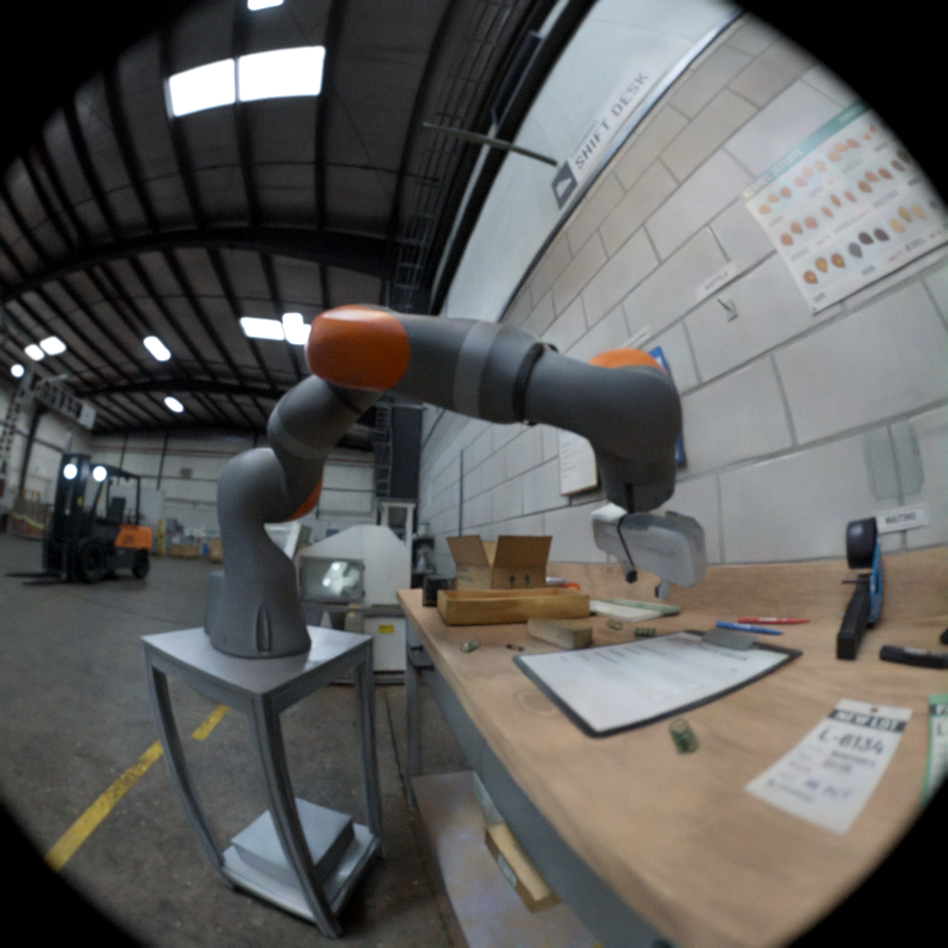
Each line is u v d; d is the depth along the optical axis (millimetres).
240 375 12344
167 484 16491
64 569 2599
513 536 905
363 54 1683
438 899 468
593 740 194
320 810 643
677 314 703
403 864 618
